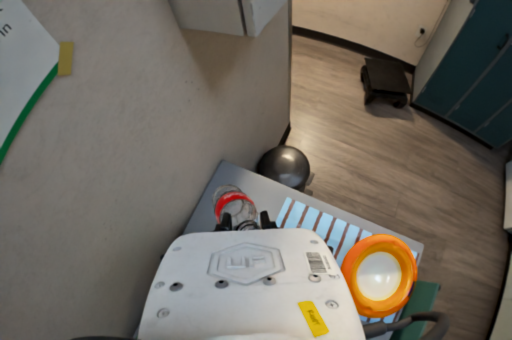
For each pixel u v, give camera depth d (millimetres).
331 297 83
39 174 206
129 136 342
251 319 72
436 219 1247
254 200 669
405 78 1398
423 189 1329
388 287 505
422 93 1352
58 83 192
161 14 284
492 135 1202
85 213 301
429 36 1274
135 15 245
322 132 1549
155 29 290
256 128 930
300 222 629
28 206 199
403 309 552
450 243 1176
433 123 1490
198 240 137
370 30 1535
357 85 1670
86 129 258
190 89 443
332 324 69
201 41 402
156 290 89
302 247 125
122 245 415
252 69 668
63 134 225
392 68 1440
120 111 304
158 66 335
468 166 1335
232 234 144
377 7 1317
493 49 744
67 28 169
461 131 1424
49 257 245
